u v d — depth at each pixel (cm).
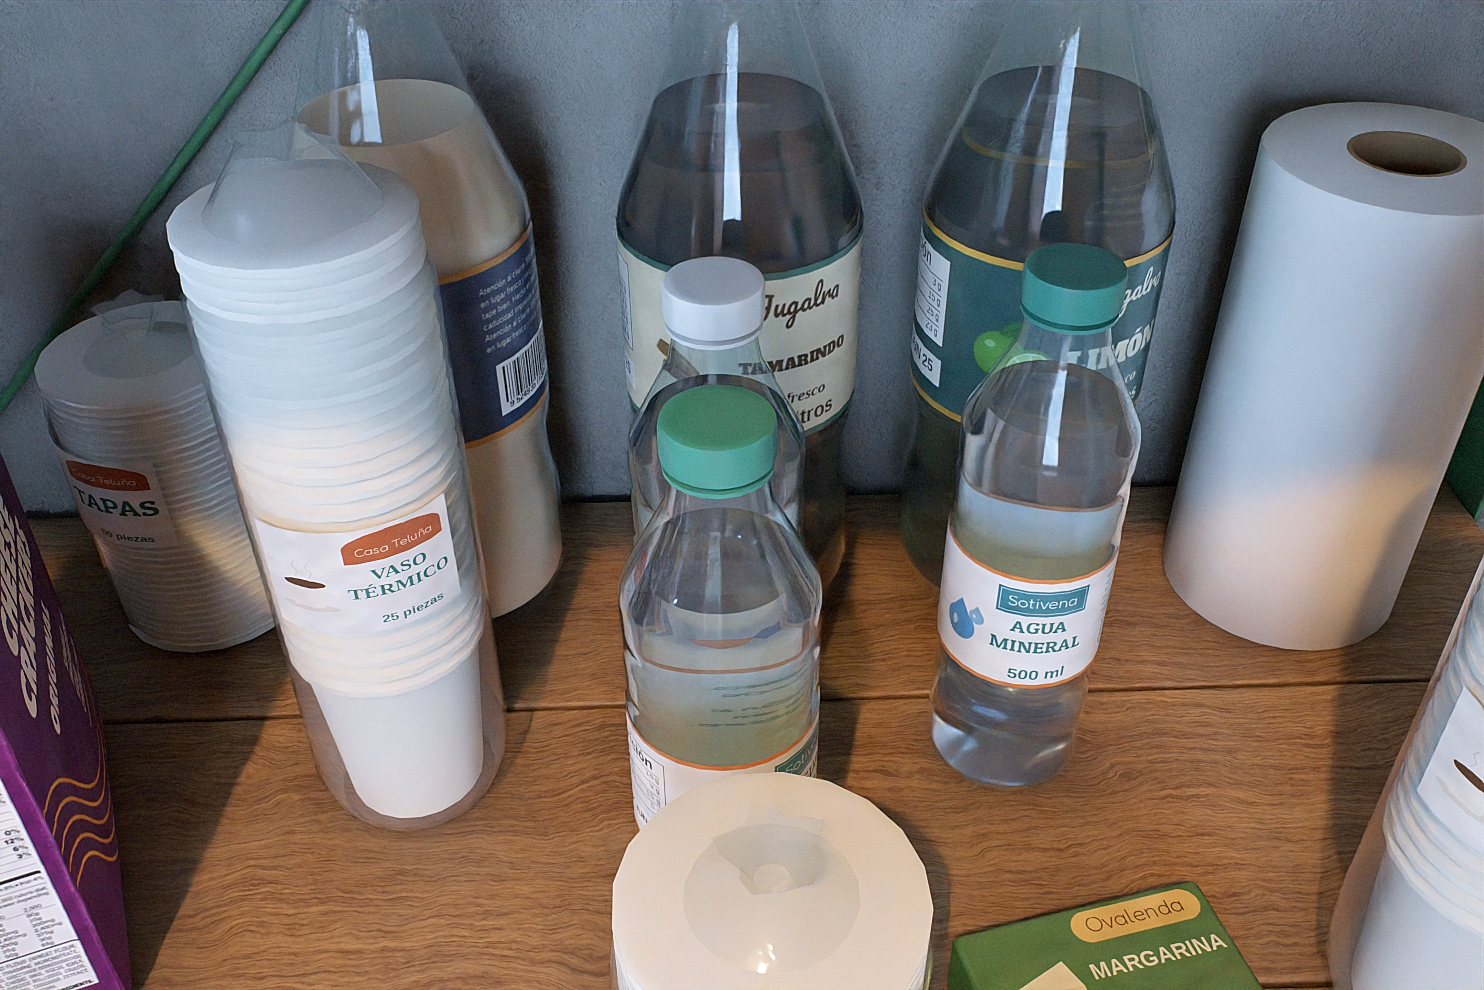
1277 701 60.1
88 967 46.5
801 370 53.9
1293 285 53.5
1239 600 62.2
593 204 62.5
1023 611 49.5
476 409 54.6
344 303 40.1
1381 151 55.5
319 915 51.8
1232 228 64.4
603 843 54.3
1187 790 56.2
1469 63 59.9
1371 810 55.3
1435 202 50.0
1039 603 49.2
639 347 55.0
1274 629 62.1
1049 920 47.8
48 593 52.7
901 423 70.6
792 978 33.9
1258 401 57.0
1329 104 57.4
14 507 50.7
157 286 64.2
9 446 69.4
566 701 60.4
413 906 52.0
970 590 50.4
